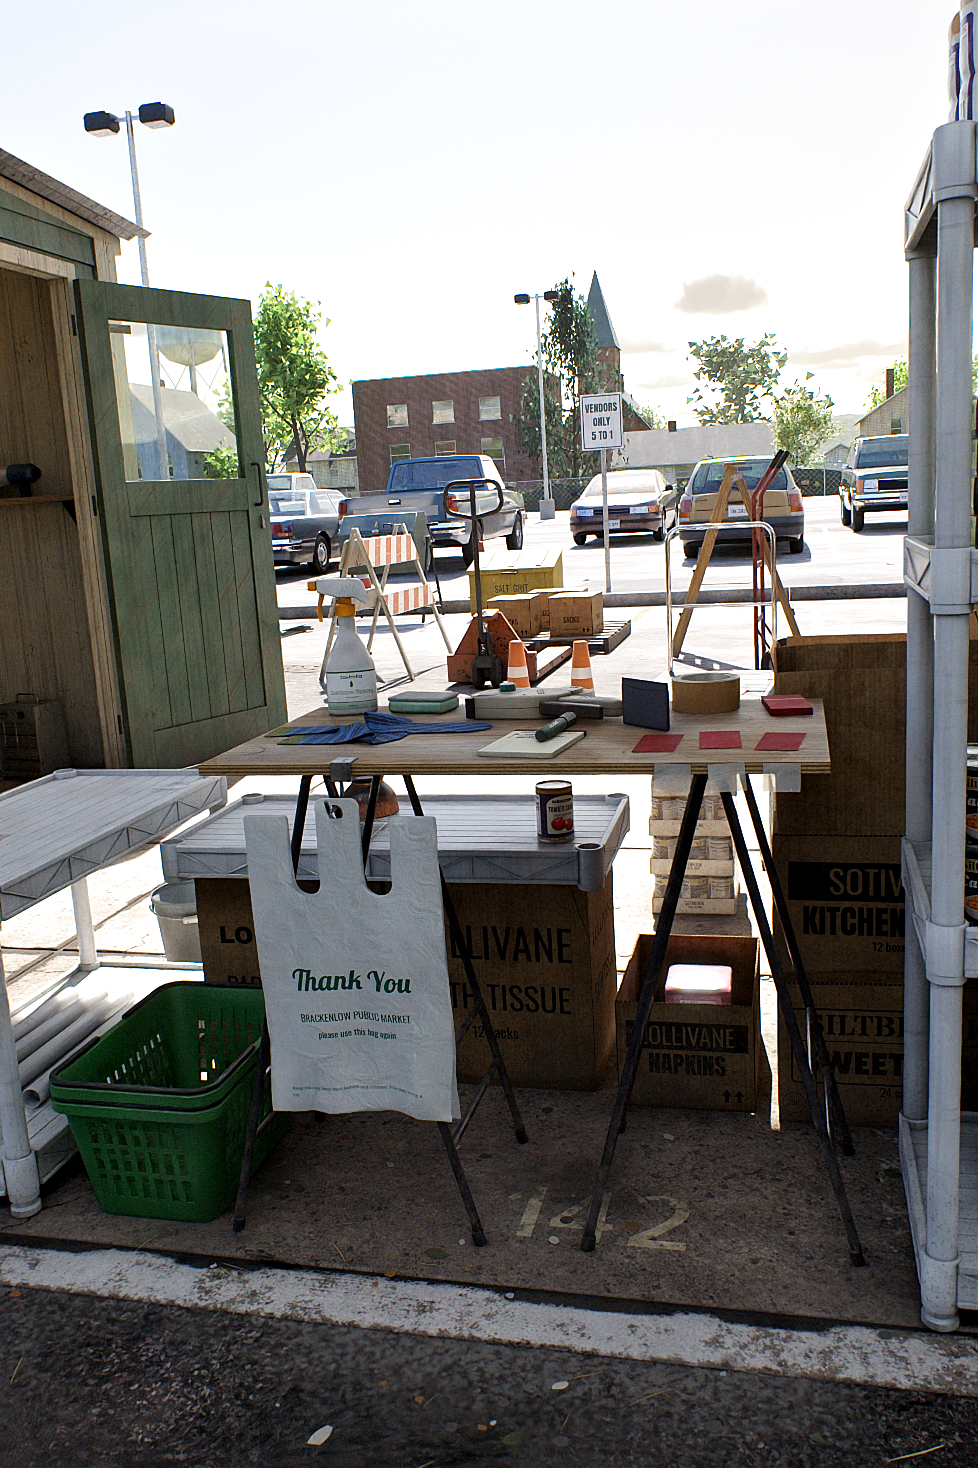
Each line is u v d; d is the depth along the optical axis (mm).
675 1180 1934
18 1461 1425
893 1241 1743
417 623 11354
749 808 1903
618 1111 1710
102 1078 2003
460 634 10181
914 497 1706
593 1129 2106
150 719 5155
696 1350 1548
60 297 4788
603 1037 2319
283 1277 1747
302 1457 1408
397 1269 1750
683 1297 1651
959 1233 1612
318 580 1972
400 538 8172
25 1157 1924
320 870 1636
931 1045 1496
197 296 5208
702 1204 1865
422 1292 1696
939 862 1443
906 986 1851
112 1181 1905
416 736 1793
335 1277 1741
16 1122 1911
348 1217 1886
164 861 2285
